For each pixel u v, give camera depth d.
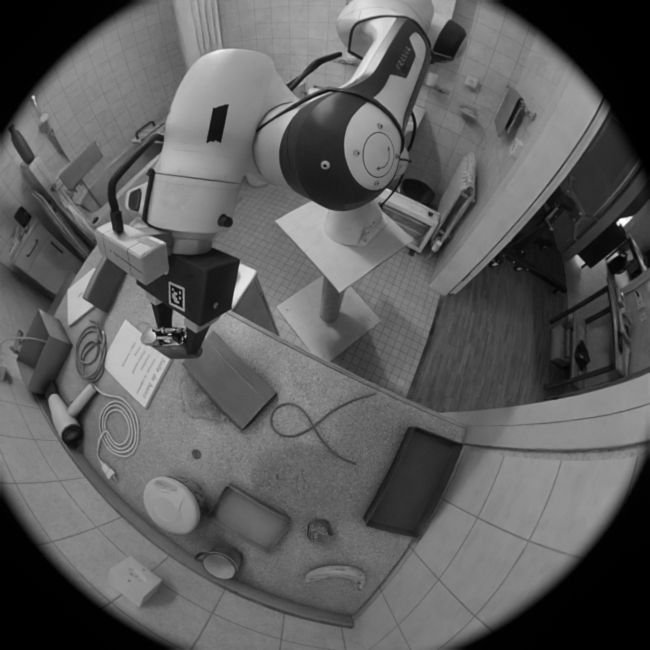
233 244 1.731
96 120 1.023
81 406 0.446
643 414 0.073
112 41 0.539
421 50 0.132
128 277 0.619
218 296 0.231
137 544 0.289
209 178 0.170
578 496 0.124
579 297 1.704
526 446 0.283
